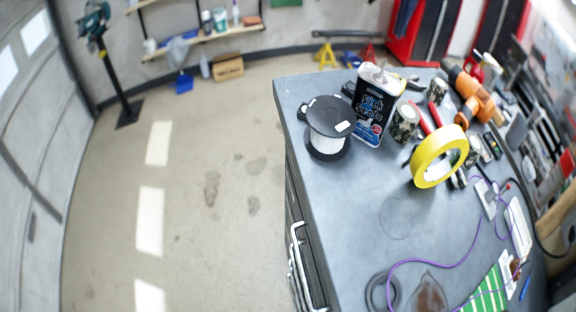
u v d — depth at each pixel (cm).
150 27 153.7
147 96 191.4
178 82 198.7
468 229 25.8
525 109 145.8
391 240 26.4
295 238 35.1
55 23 77.7
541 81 119.1
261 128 162.8
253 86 192.3
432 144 24.1
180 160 145.4
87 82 153.0
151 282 95.5
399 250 25.5
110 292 85.0
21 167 51.1
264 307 95.0
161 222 117.9
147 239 110.3
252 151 150.6
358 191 31.0
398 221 28.0
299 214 47.1
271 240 116.0
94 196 122.5
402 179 32.0
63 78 109.8
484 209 27.2
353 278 23.9
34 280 41.1
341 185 31.6
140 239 109.6
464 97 44.5
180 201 127.2
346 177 32.3
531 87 122.8
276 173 140.8
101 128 167.3
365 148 35.6
